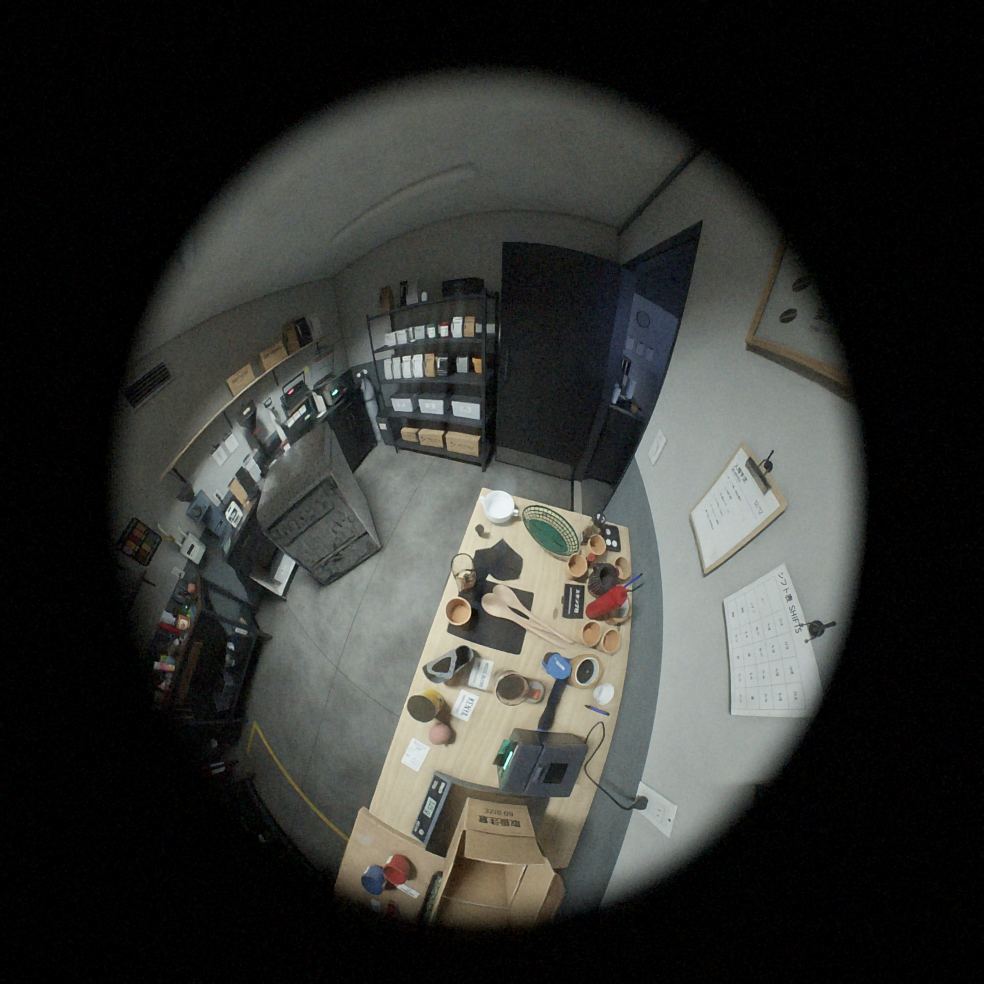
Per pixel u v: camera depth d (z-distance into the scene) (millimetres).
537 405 1606
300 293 654
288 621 940
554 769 155
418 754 230
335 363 1663
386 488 1982
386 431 2246
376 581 1389
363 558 1449
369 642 1073
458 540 1655
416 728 289
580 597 533
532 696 323
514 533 694
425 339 1316
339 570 1297
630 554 621
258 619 781
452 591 571
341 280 955
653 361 2071
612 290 672
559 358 1242
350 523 1188
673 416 406
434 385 1951
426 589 1394
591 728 266
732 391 129
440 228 657
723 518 175
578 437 1672
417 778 170
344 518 1134
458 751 254
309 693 610
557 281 794
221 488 498
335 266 699
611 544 652
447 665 430
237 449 642
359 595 1292
